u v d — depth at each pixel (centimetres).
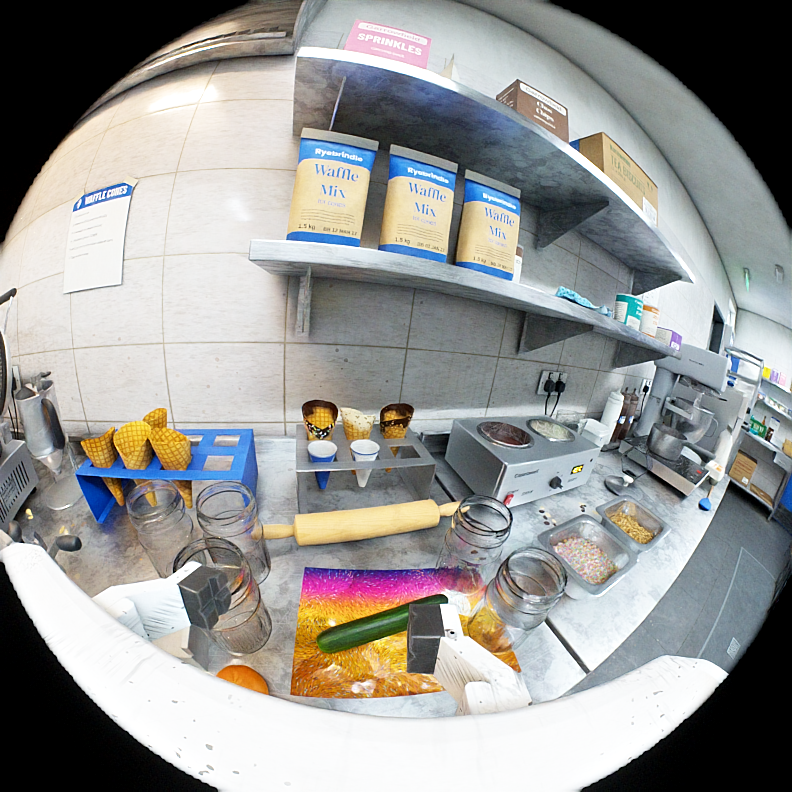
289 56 30.7
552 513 58.6
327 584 37.1
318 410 60.2
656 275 79.5
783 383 134.6
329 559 41.9
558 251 75.2
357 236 40.3
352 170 35.3
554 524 54.7
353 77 24.1
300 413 68.0
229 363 57.7
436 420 82.4
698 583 101.0
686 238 102.2
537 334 75.5
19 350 28.7
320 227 37.3
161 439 39.0
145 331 47.4
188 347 52.8
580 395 103.4
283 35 22.2
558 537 44.7
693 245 108.0
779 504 119.5
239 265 50.8
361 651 27.6
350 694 21.6
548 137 32.9
